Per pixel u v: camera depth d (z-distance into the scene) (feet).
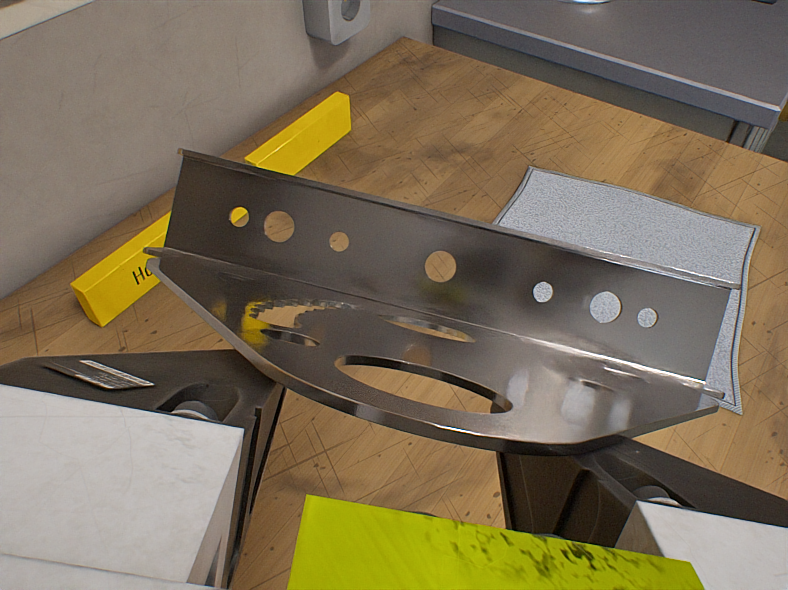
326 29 2.616
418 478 1.635
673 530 0.217
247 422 0.241
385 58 3.134
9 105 1.819
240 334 0.348
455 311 0.743
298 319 0.461
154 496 0.180
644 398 0.486
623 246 2.211
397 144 2.639
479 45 3.419
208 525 0.177
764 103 2.734
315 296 0.633
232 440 0.210
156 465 0.192
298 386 0.281
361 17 2.722
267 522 1.557
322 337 0.403
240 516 0.293
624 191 2.416
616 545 0.235
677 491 0.270
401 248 0.743
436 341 0.519
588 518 0.268
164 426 0.209
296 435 1.720
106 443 0.196
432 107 2.831
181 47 2.215
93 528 0.166
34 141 1.927
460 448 1.693
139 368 0.291
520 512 0.351
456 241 0.738
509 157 2.576
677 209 2.341
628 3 3.405
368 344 0.420
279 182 0.747
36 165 1.965
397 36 3.275
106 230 2.292
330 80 2.978
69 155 2.043
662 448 1.692
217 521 0.195
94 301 1.902
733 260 2.163
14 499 0.169
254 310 0.457
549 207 2.354
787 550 0.220
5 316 2.007
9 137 1.859
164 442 0.202
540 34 3.164
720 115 2.896
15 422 0.195
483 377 0.402
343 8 2.688
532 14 3.316
